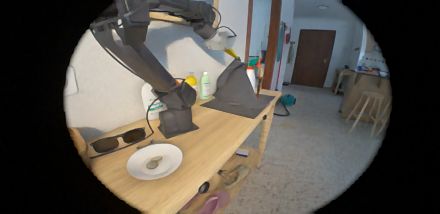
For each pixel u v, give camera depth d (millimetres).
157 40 449
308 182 967
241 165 893
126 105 416
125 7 149
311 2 2543
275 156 1276
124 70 386
